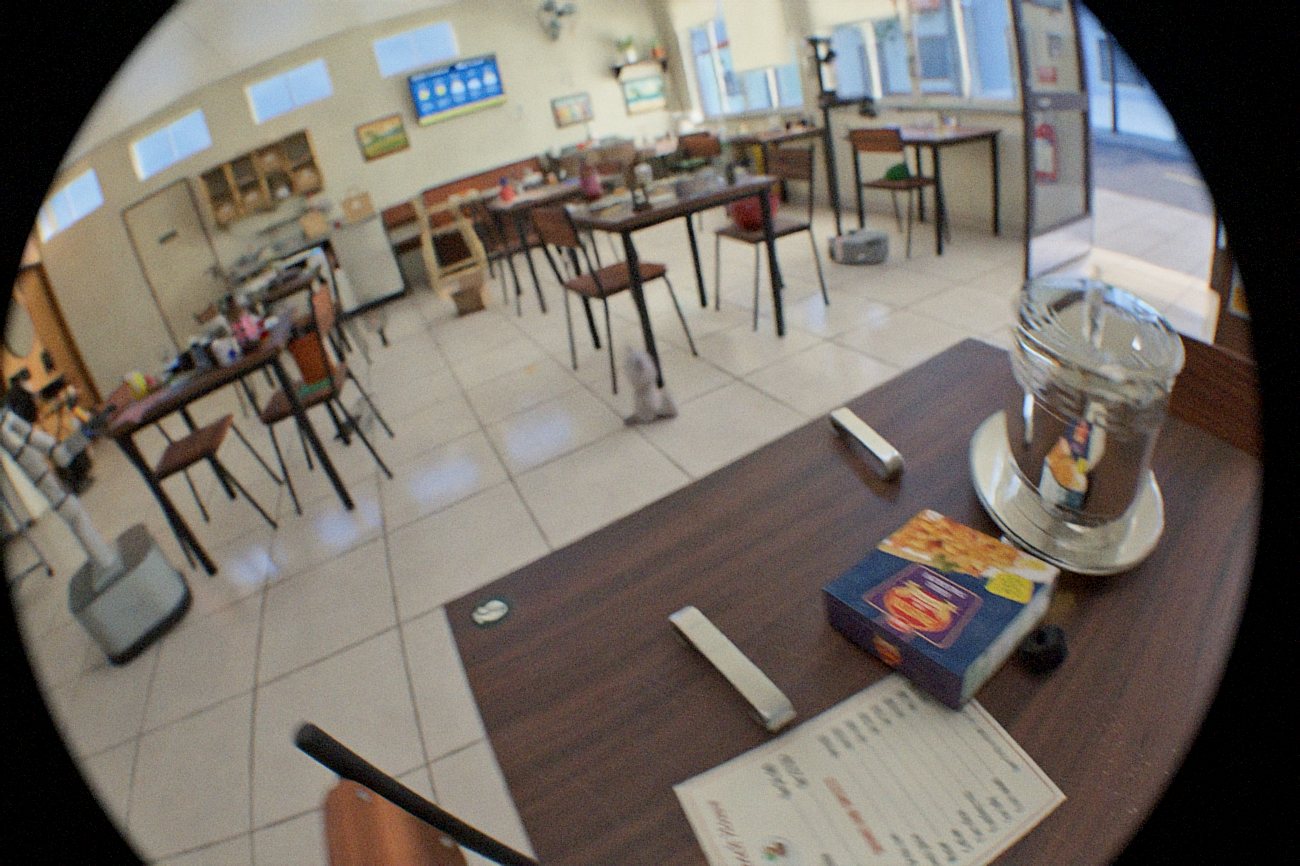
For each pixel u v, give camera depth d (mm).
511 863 482
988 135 3082
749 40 4787
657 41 5970
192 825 1083
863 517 528
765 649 432
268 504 2485
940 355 750
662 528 583
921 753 325
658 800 347
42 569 2553
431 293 5418
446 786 1150
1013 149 3112
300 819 1102
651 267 2560
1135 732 274
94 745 1326
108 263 4423
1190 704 267
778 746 359
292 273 3538
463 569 1791
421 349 3895
